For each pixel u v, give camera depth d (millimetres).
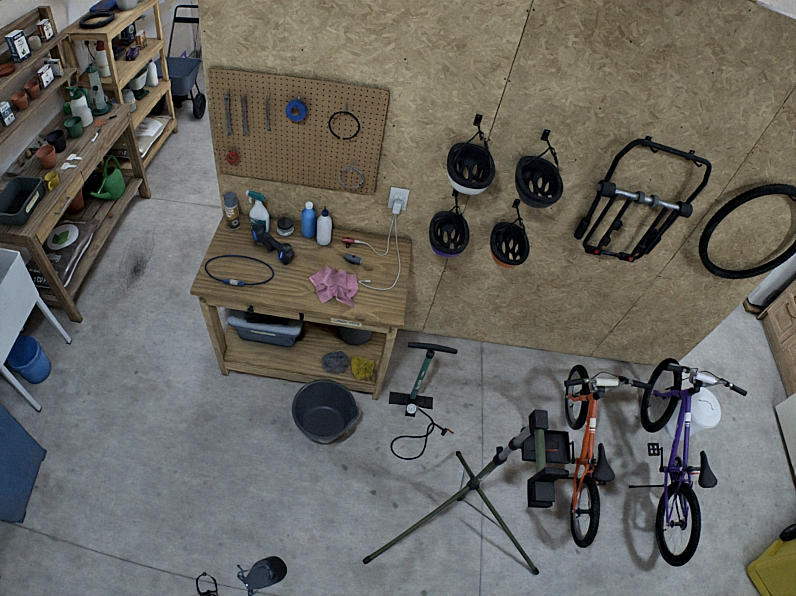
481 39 1642
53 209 2342
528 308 2893
